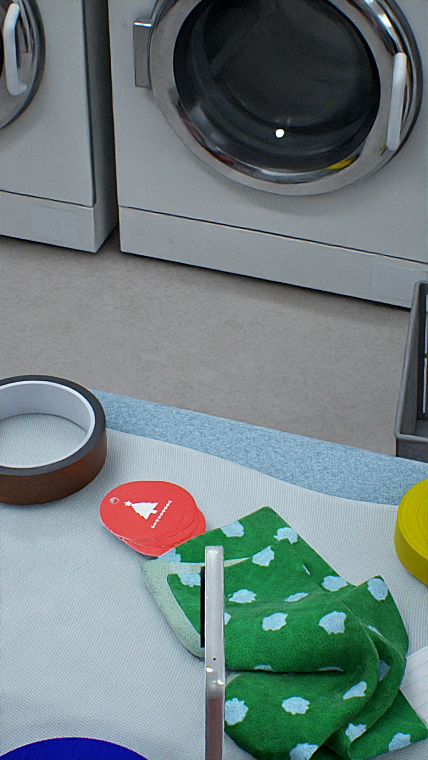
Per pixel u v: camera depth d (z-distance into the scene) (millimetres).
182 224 2469
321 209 2350
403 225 2315
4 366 2320
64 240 2555
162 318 2422
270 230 2412
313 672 712
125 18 2243
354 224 2347
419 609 761
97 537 805
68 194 2484
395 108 2081
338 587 770
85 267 2543
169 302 2459
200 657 736
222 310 2440
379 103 2142
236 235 2445
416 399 2175
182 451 862
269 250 2442
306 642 703
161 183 2427
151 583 765
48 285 2500
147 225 2497
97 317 2425
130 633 749
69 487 823
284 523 811
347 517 817
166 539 794
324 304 2454
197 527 803
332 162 2241
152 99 2325
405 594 770
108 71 2415
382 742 676
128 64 2297
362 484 841
